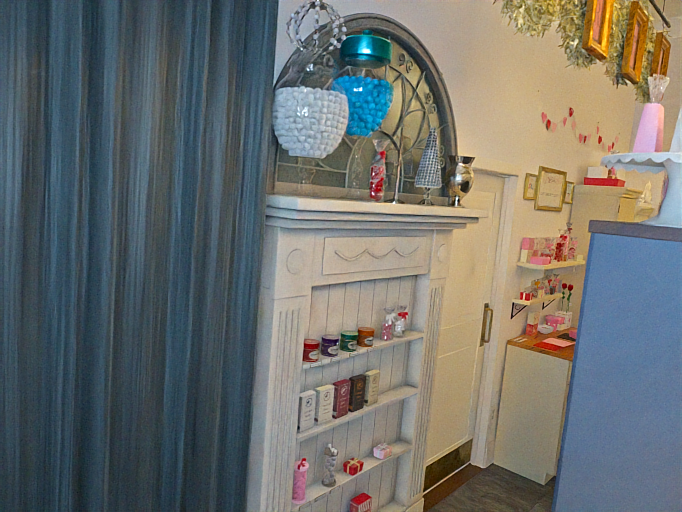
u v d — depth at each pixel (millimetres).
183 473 1638
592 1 1515
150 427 1505
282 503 1991
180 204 1469
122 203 1358
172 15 1359
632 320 1332
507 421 3586
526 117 3310
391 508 2670
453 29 2552
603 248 1372
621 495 1365
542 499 3266
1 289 1165
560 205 3938
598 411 1395
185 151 1447
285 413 1929
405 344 2613
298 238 1841
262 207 1615
